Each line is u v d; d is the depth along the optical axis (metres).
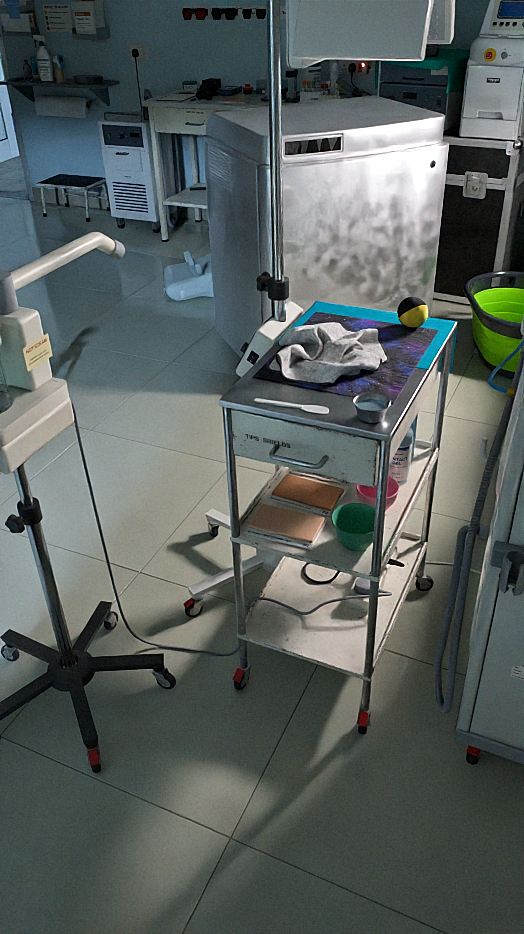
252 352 1.662
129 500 2.469
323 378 1.419
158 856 1.495
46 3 4.672
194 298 3.884
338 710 1.768
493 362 3.092
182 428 2.831
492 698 1.470
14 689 1.846
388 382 1.419
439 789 1.595
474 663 1.436
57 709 1.793
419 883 1.437
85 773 1.653
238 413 1.384
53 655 1.793
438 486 2.482
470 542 1.356
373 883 1.440
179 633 1.981
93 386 3.126
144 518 2.388
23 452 1.323
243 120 2.710
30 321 1.310
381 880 1.444
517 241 3.708
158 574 2.171
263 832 1.529
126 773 1.648
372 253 2.778
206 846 1.509
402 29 1.182
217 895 1.430
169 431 2.816
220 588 2.116
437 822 1.536
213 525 2.257
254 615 1.788
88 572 2.187
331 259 2.729
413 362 1.483
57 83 4.719
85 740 1.609
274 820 1.549
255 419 1.375
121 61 4.667
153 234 4.783
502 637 1.375
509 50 3.045
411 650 1.911
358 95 3.886
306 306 2.803
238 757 1.673
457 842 1.500
